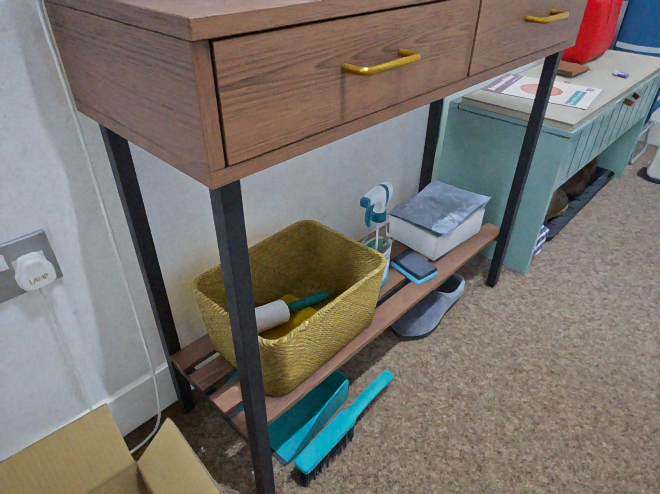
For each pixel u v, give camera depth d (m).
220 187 0.462
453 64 0.653
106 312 0.805
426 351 1.129
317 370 0.851
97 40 0.481
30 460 0.630
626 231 1.576
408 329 1.139
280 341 0.702
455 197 1.182
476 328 1.195
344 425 0.891
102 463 0.689
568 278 1.365
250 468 0.885
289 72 0.445
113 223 0.746
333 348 0.857
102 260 0.759
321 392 1.025
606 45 1.592
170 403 0.997
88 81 0.546
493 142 1.272
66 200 0.678
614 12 1.519
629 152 1.830
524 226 1.311
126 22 0.422
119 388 0.897
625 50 1.791
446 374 1.073
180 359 0.870
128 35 0.429
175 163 0.471
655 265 1.420
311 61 0.459
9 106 0.580
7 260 0.645
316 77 0.473
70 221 0.695
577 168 1.331
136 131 0.507
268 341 0.701
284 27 0.426
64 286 0.730
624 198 1.765
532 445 0.928
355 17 0.479
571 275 1.377
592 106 1.205
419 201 1.187
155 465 0.687
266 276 0.958
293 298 0.990
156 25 0.387
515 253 1.368
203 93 0.390
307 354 0.784
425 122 1.311
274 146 0.470
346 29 0.476
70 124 0.640
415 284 1.055
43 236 0.667
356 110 0.540
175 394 0.997
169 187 0.794
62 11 0.515
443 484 0.862
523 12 0.740
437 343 1.151
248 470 0.882
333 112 0.513
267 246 0.931
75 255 0.722
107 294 0.792
